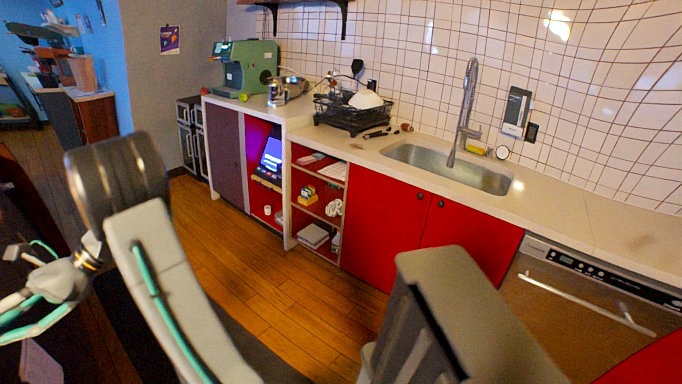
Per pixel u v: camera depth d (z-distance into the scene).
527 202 1.149
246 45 1.986
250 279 1.802
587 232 0.948
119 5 1.856
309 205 1.895
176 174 2.892
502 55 1.412
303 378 1.227
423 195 1.318
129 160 0.241
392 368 0.323
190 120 2.515
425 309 0.401
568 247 0.968
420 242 1.420
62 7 3.164
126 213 0.236
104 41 2.387
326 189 2.094
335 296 1.745
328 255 1.902
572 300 0.918
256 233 2.228
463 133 1.627
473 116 1.647
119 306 1.400
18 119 4.000
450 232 1.288
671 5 0.970
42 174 2.667
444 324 0.242
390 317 0.334
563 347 1.044
